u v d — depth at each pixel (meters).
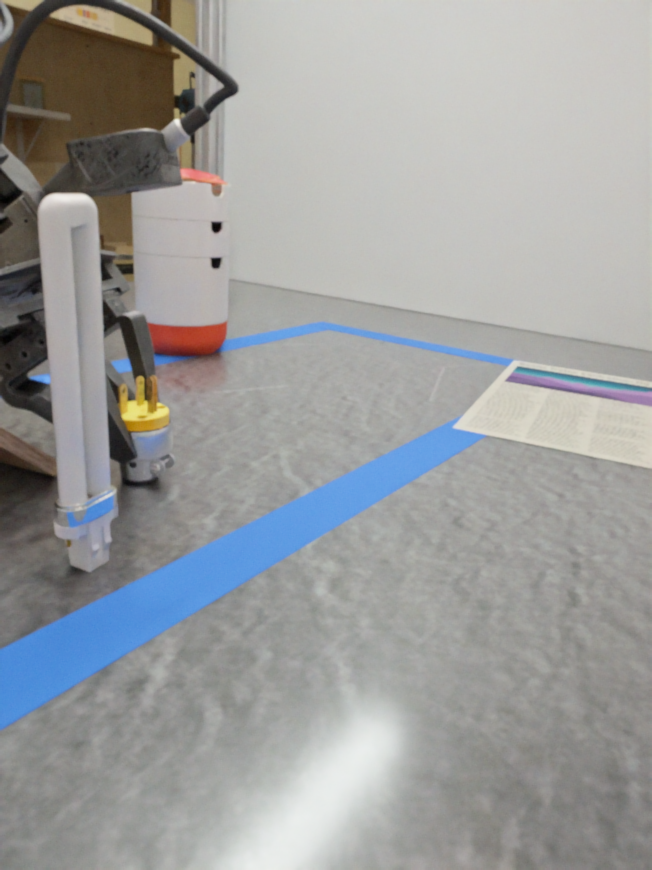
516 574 0.326
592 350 0.888
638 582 0.327
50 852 0.175
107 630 0.263
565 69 0.886
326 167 1.134
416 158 1.036
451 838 0.188
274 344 0.784
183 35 4.941
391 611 0.289
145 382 0.408
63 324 0.259
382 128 1.057
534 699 0.243
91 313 0.271
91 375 0.279
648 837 0.192
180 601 0.285
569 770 0.213
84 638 0.258
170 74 2.560
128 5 0.301
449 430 0.528
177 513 0.362
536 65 0.905
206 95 1.196
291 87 1.135
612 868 0.182
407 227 1.073
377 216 1.100
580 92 0.882
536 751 0.220
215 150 1.245
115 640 0.258
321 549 0.336
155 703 0.228
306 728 0.222
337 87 1.085
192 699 0.231
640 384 0.720
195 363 0.673
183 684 0.238
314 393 0.601
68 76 2.228
